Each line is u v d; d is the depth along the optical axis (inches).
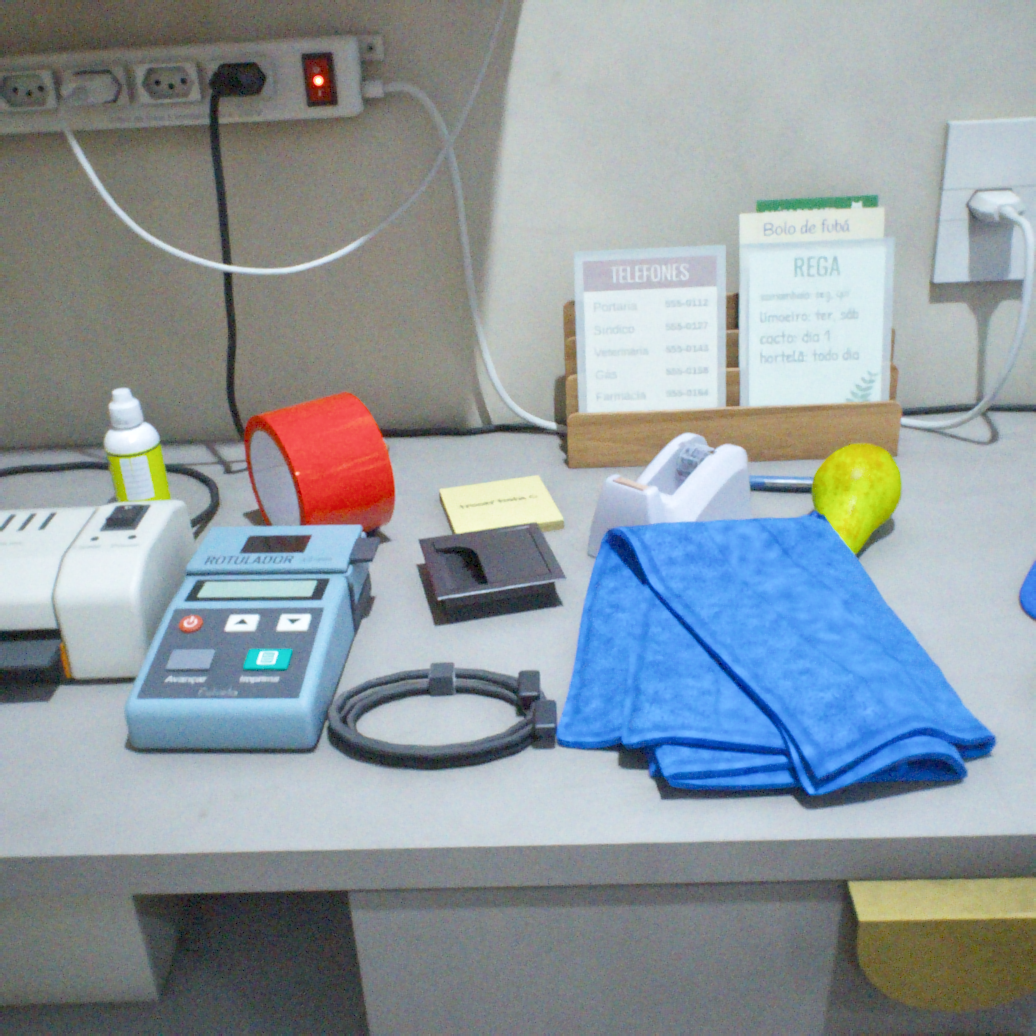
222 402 39.22
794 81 34.31
